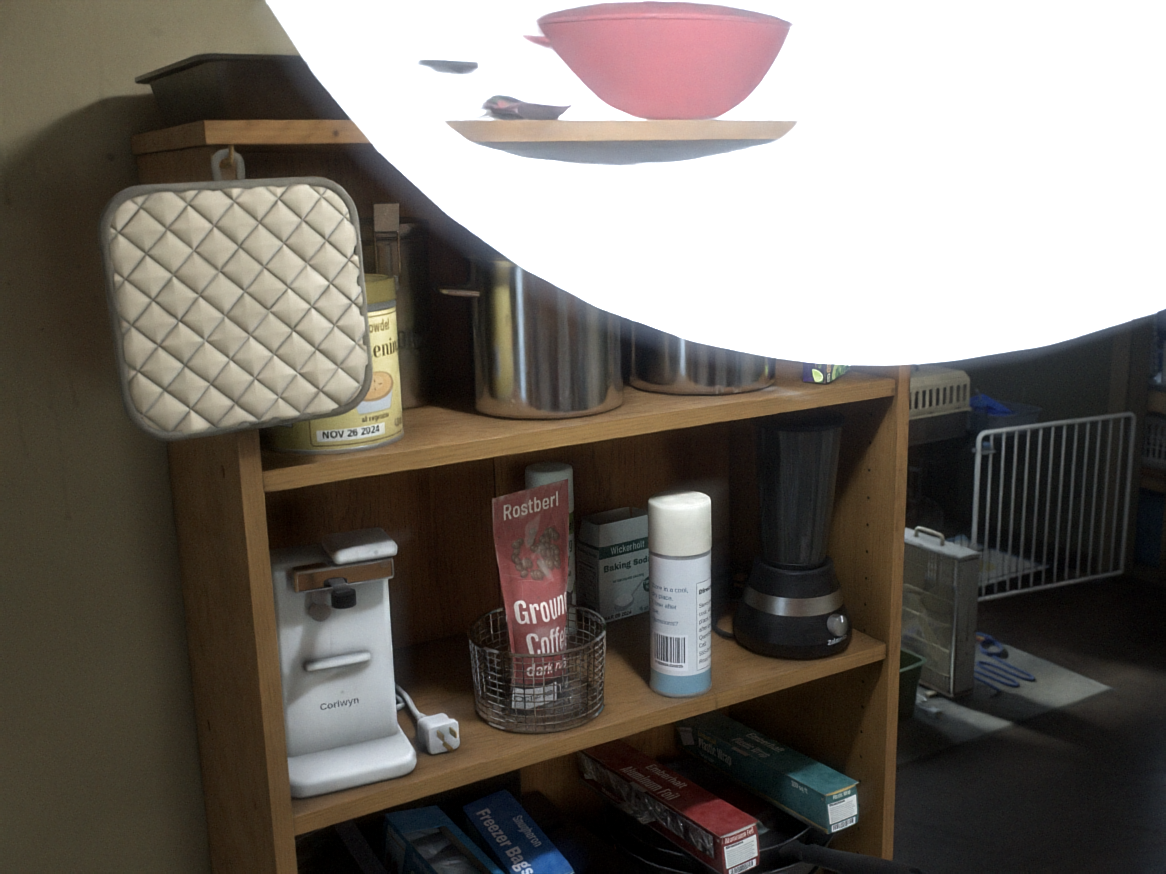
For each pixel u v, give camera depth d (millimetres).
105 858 1243
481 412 1127
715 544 1563
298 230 889
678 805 1307
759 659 1296
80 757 1211
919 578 4137
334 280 909
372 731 1093
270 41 1179
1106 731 3775
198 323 863
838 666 1298
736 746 1453
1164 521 5032
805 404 1205
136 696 1229
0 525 1134
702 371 1188
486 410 1118
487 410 1116
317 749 1074
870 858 1216
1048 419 5298
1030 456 4952
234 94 909
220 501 996
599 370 1105
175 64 943
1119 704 3959
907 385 1268
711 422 1148
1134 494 5069
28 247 1103
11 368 1114
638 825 1435
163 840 1272
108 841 1242
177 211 843
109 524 1185
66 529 1165
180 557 1206
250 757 1028
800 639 1282
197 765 1276
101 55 1105
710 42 1088
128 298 837
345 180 1225
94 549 1182
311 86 937
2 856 1190
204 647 1154
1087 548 5207
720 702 1220
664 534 1173
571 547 1358
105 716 1217
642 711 1179
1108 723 3828
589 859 1309
